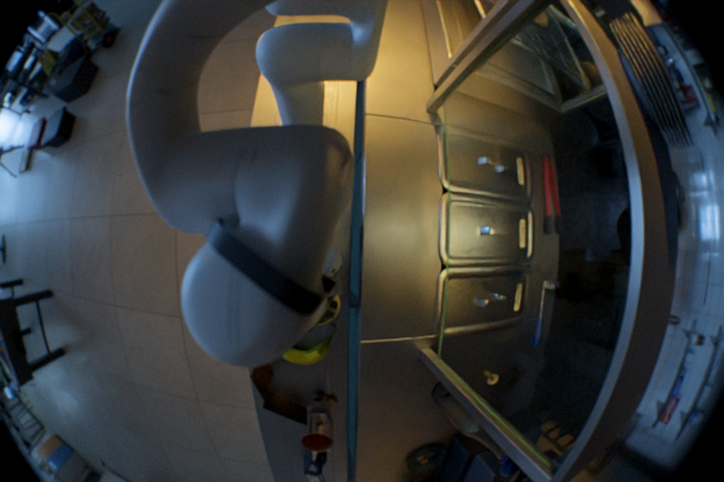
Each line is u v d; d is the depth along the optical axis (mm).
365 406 530
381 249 522
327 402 567
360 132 669
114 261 1152
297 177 116
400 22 512
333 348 568
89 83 916
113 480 826
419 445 563
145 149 100
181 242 1252
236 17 90
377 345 528
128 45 1009
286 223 115
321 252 133
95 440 979
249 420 1343
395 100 517
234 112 1273
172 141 117
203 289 105
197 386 1279
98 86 987
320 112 431
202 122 1240
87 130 1015
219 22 84
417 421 556
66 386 943
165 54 73
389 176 520
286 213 116
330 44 243
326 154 123
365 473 541
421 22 522
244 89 1274
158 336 1228
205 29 81
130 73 1067
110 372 1125
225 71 1240
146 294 1210
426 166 533
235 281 107
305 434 479
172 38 67
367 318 522
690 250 505
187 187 116
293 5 183
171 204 120
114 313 1153
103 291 1130
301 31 230
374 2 188
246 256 107
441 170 534
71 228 1037
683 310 519
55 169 933
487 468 416
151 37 56
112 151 1105
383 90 511
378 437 540
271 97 522
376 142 513
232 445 1319
